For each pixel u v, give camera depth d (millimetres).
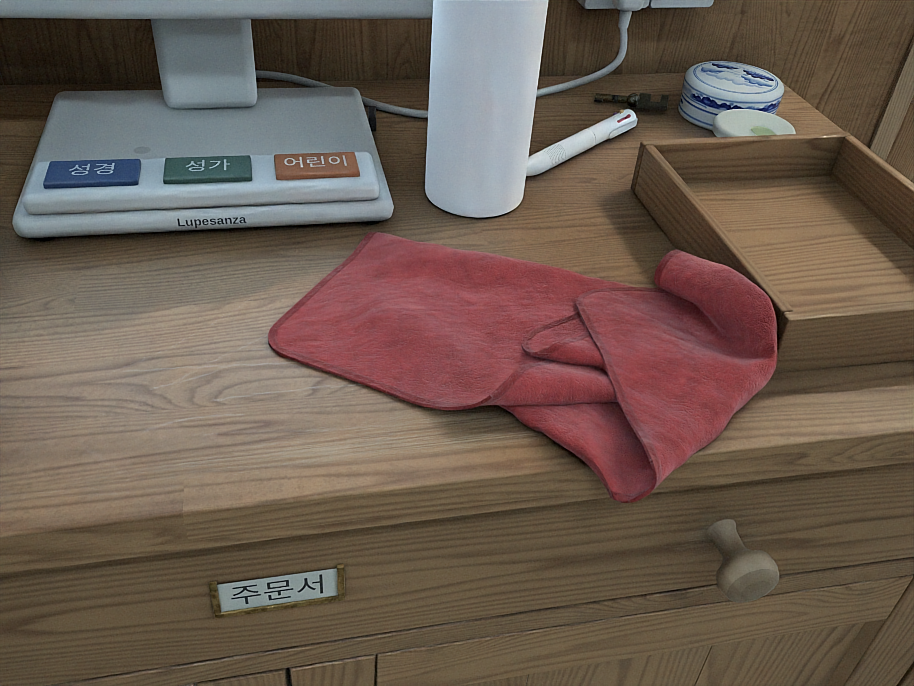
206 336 487
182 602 453
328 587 470
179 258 546
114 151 605
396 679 545
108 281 522
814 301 541
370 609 492
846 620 618
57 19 721
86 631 451
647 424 429
